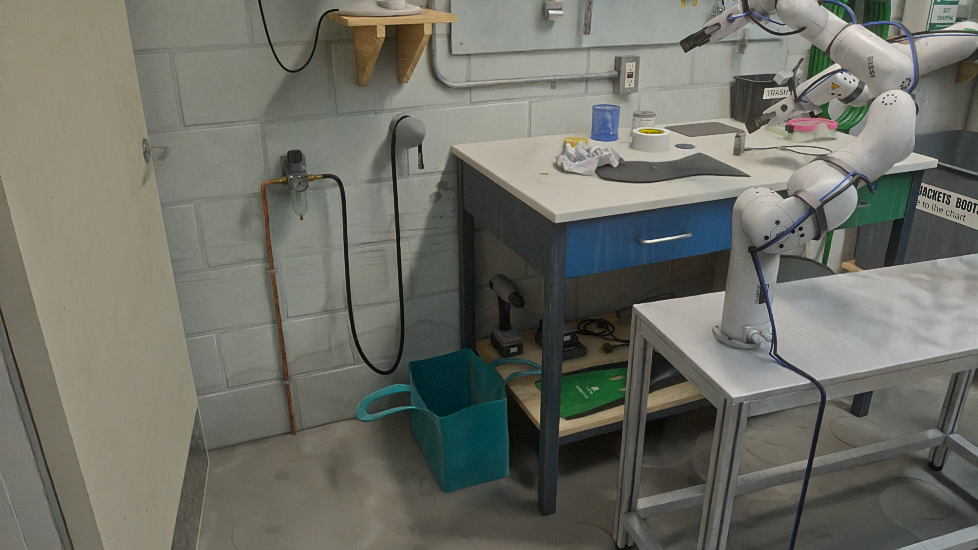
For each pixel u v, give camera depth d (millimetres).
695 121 2555
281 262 2177
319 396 2390
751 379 1366
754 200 1374
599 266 1800
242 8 1888
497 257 2461
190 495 1891
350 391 2428
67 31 1256
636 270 2712
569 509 2063
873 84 1425
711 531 1436
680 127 2448
